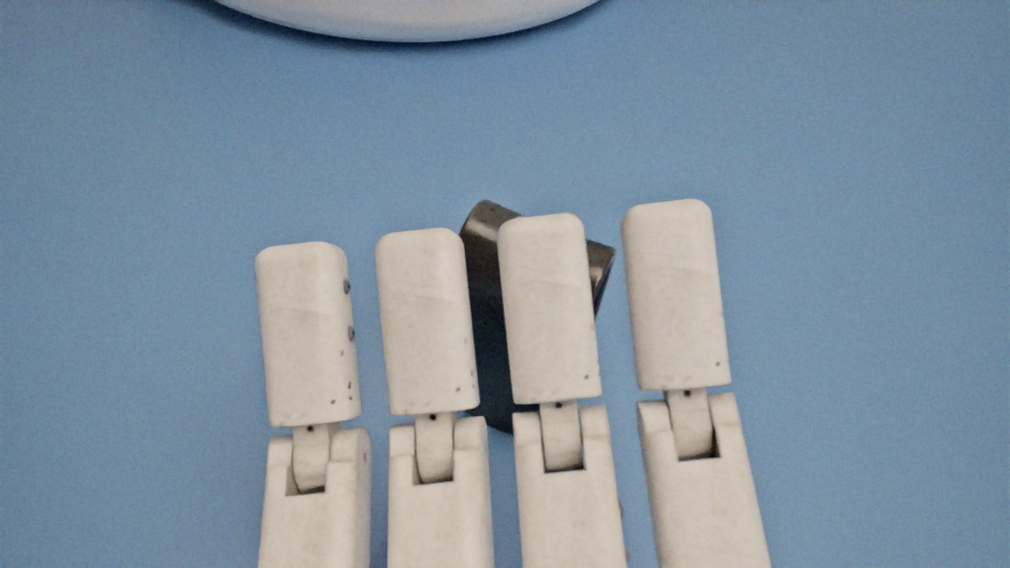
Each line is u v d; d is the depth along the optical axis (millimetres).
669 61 324
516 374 121
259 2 294
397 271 121
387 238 122
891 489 211
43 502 189
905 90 326
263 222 250
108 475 194
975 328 249
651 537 196
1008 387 235
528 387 119
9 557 180
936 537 203
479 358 188
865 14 361
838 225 272
